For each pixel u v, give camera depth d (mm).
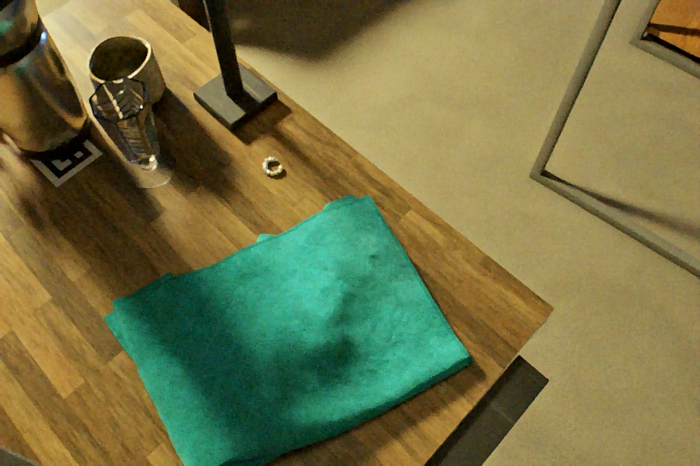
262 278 527
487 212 1443
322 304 506
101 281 538
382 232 561
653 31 1695
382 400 478
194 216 573
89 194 584
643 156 1536
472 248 560
